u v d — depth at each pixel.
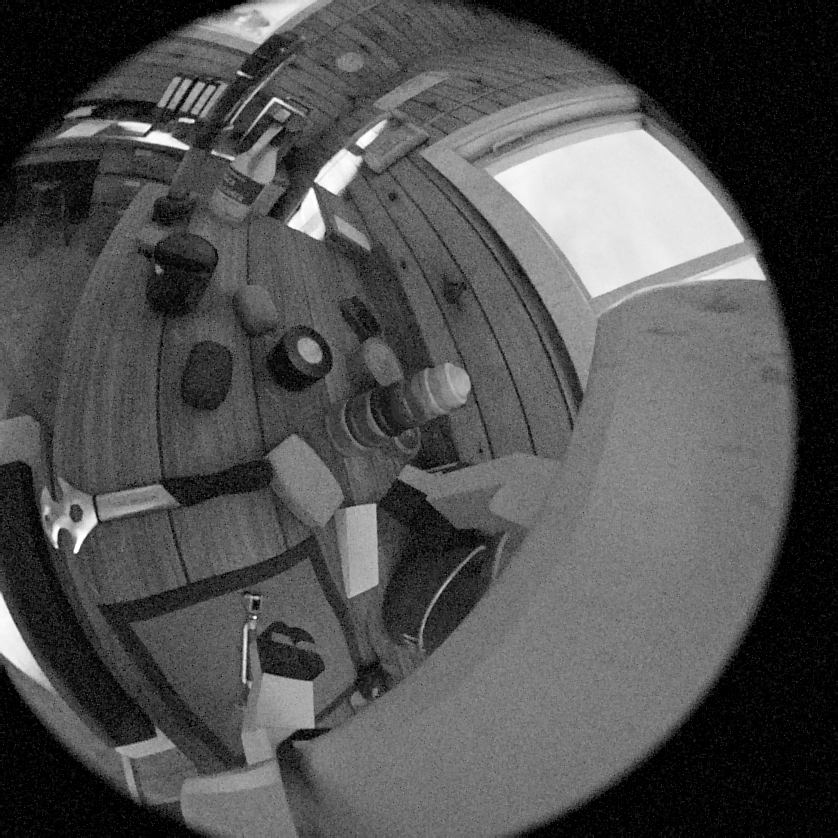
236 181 0.247
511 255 0.388
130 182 0.383
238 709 0.134
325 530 0.316
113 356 0.172
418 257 0.536
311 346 0.340
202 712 0.106
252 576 0.225
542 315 0.370
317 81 0.423
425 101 0.386
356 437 0.338
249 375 0.301
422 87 0.356
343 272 0.556
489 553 0.269
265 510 0.266
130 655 0.095
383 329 0.555
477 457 0.481
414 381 0.283
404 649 0.335
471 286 0.459
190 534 0.196
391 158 0.510
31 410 0.277
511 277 0.398
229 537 0.225
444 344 0.516
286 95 0.484
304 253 0.465
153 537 0.167
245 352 0.304
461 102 0.308
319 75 0.380
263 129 0.572
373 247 0.598
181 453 0.214
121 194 0.405
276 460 0.258
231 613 0.192
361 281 0.609
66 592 0.262
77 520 0.113
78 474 0.125
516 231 0.354
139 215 0.191
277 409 0.319
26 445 0.281
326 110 0.656
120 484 0.158
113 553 0.131
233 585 0.206
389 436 0.329
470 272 0.456
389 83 0.446
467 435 0.494
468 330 0.477
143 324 0.203
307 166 0.876
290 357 0.294
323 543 0.307
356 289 0.573
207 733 0.090
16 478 0.202
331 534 0.320
